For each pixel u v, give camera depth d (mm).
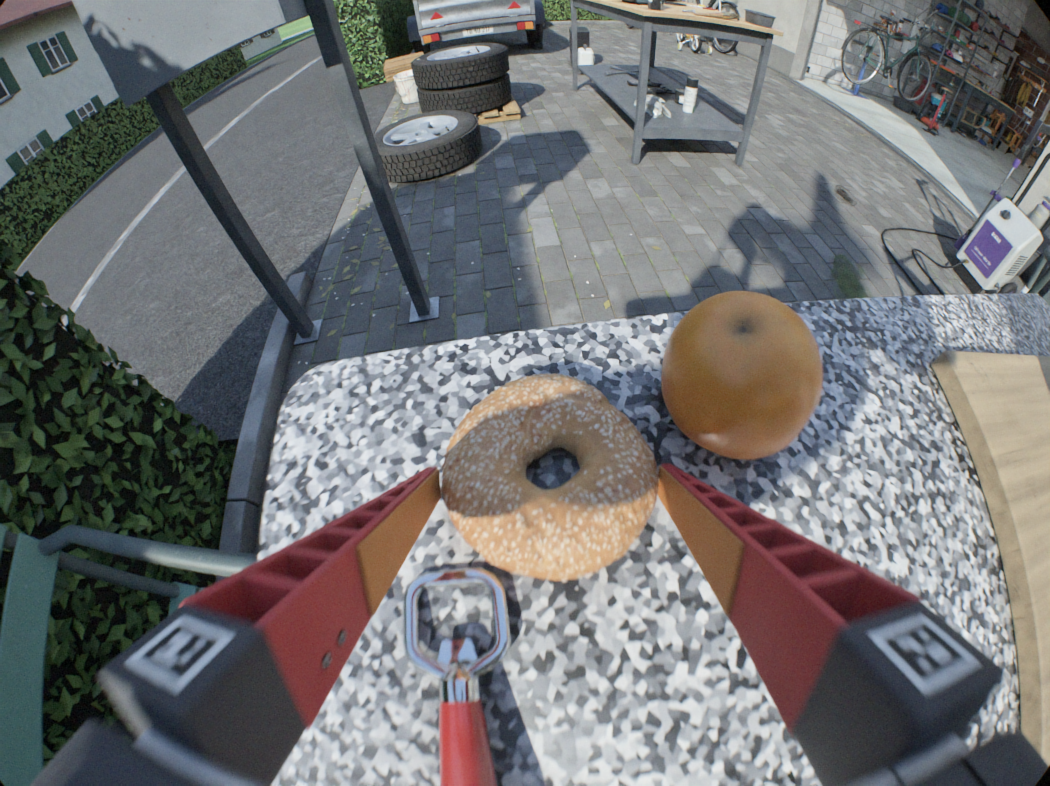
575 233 1431
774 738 100
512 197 1608
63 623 346
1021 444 122
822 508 147
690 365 136
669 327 208
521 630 137
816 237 1376
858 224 1437
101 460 536
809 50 2706
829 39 2692
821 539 140
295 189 1967
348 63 607
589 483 142
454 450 154
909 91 2954
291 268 1508
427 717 119
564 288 1272
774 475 159
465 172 1785
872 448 158
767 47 1157
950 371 160
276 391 1127
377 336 1231
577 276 1299
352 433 189
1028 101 2288
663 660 125
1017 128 2826
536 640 134
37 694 155
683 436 174
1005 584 100
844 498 147
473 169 1795
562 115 2154
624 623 134
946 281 1214
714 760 100
